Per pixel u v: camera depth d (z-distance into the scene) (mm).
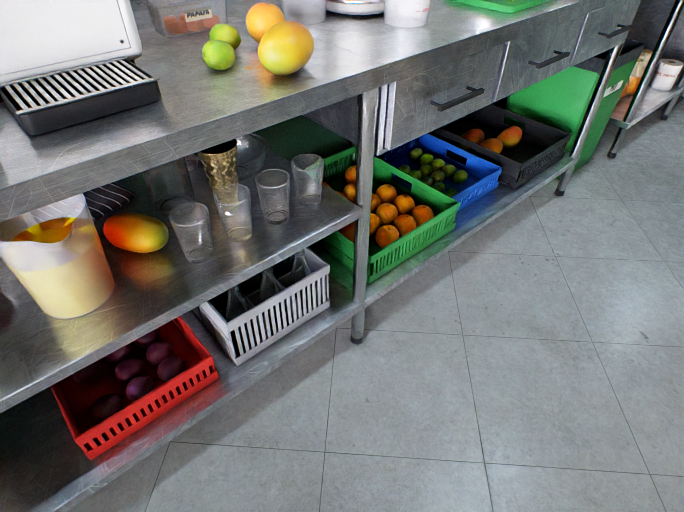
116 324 780
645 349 1386
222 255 915
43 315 795
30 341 752
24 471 920
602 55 2017
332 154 1847
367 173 988
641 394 1270
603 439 1172
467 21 1033
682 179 2113
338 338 1412
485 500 1060
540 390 1278
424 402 1248
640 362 1350
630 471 1111
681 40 2461
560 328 1446
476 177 1749
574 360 1354
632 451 1149
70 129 623
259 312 1059
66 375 726
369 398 1257
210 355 1027
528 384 1292
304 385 1286
